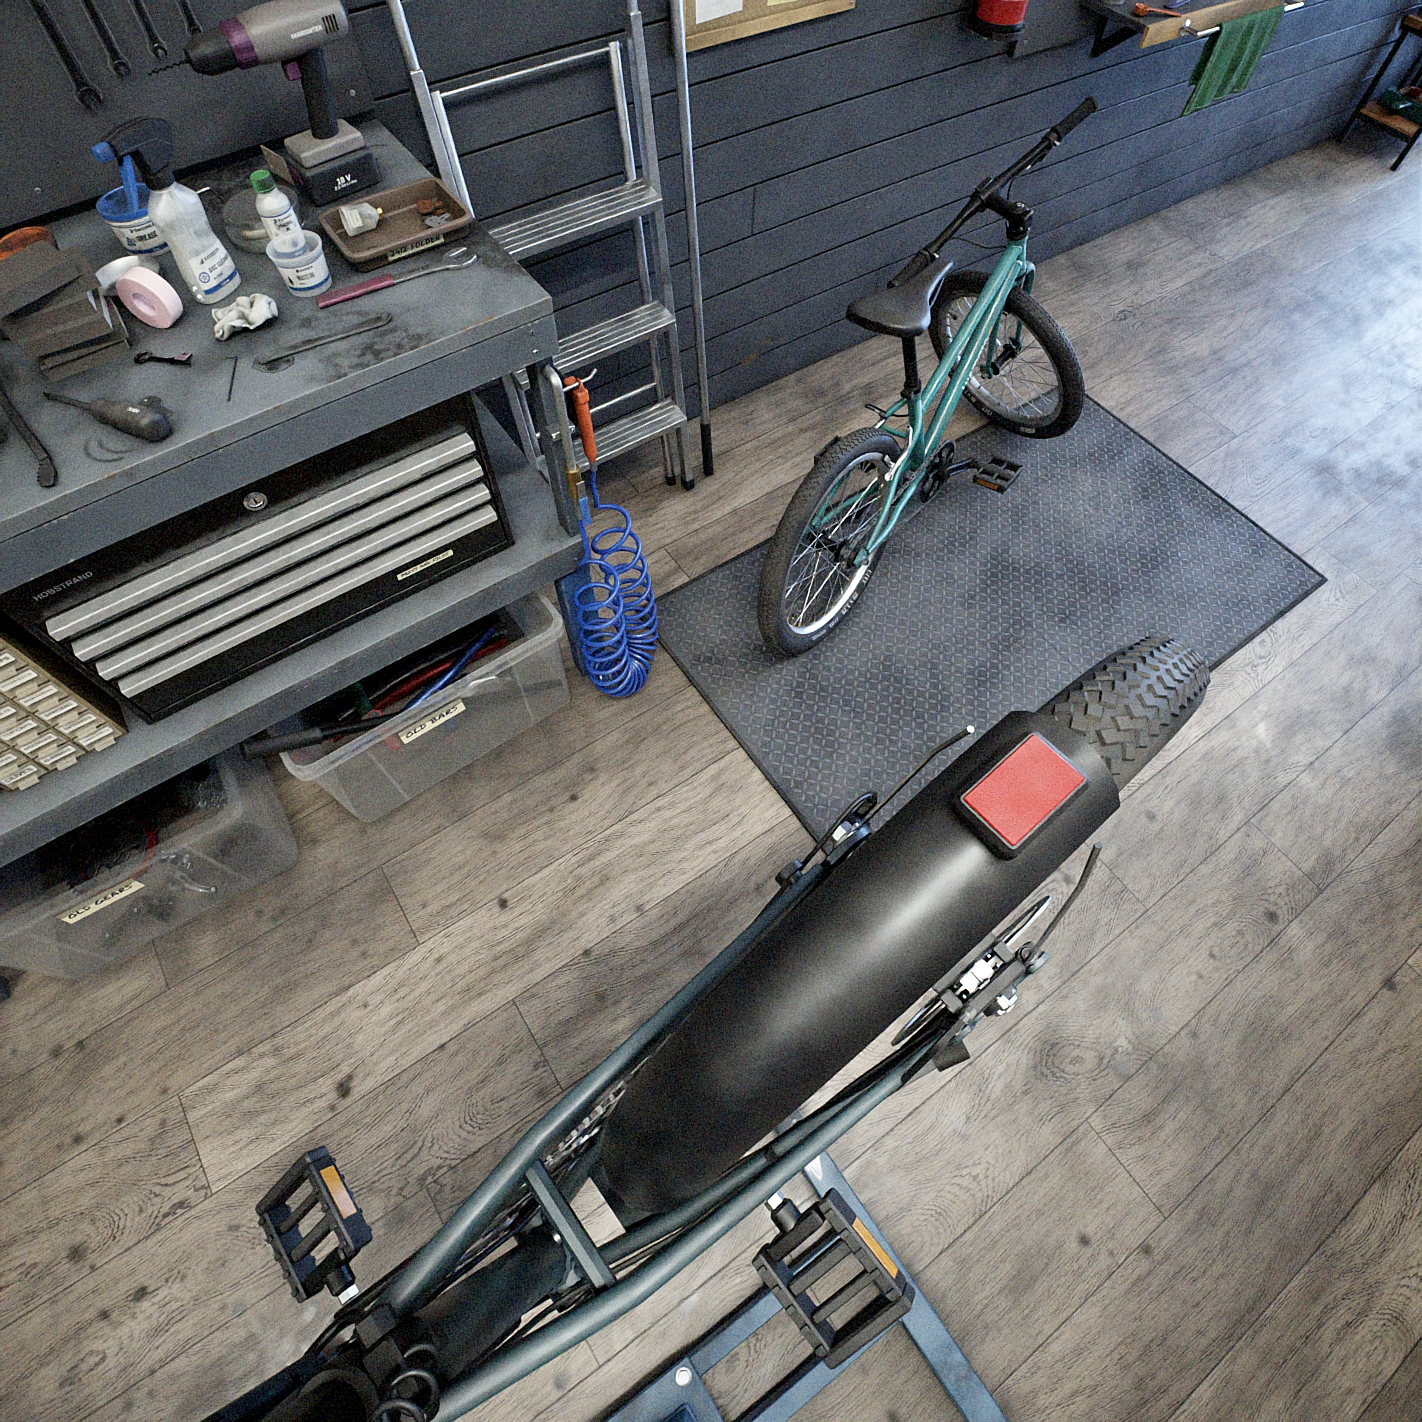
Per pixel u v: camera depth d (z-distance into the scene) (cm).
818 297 212.4
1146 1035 141.6
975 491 207.3
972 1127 134.2
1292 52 251.0
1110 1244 125.5
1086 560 196.1
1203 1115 135.0
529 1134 44.5
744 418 220.8
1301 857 158.5
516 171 141.6
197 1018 141.5
